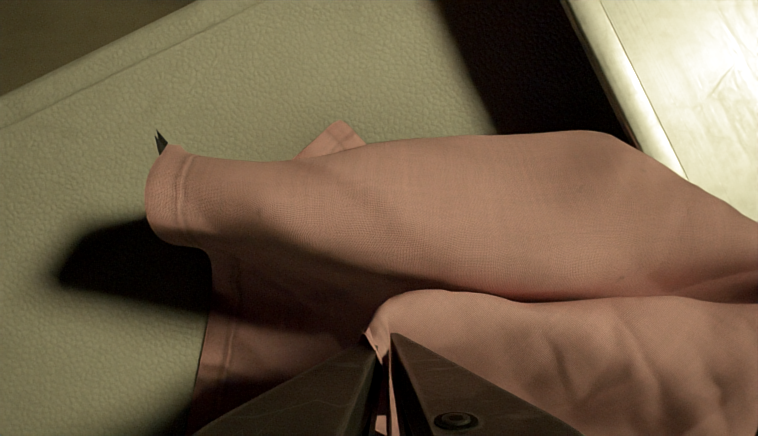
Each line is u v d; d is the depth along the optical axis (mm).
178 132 217
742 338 150
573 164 168
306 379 109
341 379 109
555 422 88
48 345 212
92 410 211
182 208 153
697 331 151
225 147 217
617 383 153
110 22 977
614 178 162
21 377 212
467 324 147
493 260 149
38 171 216
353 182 151
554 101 217
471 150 171
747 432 167
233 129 217
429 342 147
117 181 216
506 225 153
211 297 213
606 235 152
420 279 155
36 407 211
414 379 109
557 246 150
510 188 161
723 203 160
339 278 176
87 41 976
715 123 212
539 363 152
